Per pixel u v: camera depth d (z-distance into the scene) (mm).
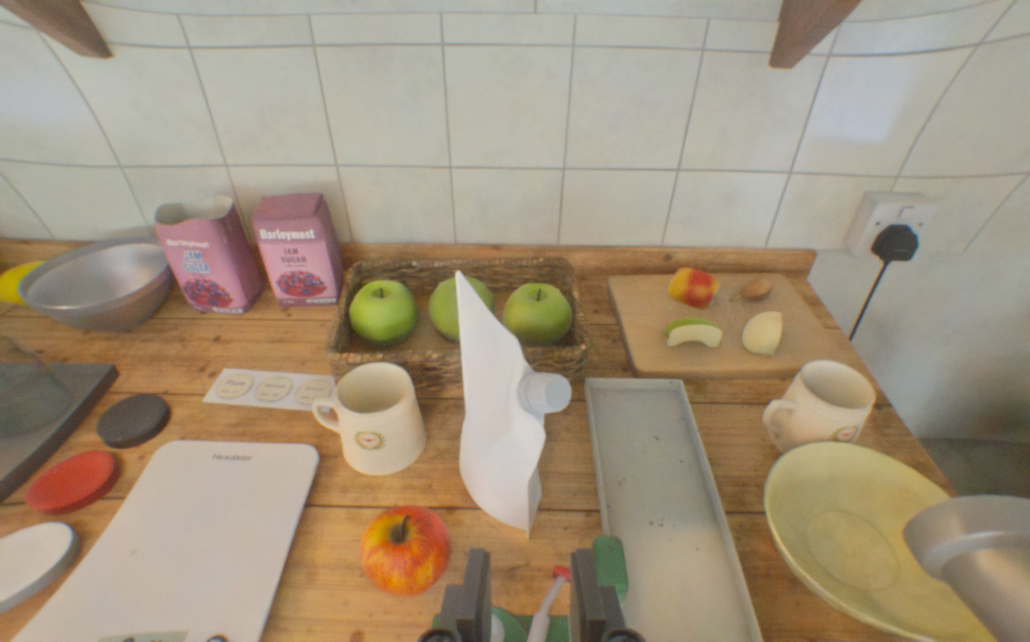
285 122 692
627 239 796
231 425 590
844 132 689
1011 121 683
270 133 701
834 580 452
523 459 435
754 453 568
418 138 704
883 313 888
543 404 375
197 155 720
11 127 704
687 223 779
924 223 729
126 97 671
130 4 615
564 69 648
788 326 700
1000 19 617
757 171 727
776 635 427
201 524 478
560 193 751
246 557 456
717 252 793
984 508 331
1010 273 835
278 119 689
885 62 635
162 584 436
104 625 415
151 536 468
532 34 624
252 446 547
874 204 717
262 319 733
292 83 661
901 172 722
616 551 276
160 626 412
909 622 422
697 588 455
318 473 544
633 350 661
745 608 435
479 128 695
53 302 696
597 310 755
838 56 631
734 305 733
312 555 478
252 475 520
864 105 666
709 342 663
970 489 996
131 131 699
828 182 734
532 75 653
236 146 712
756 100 667
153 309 707
